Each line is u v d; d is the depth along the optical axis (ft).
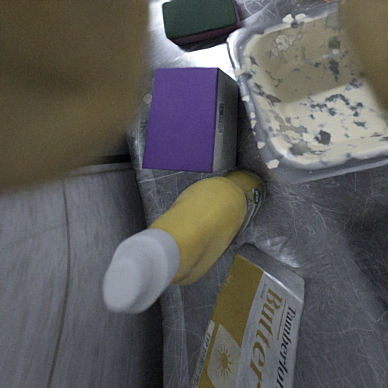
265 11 1.401
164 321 1.082
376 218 1.031
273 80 1.250
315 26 1.034
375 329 0.968
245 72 0.981
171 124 1.017
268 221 1.106
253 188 0.987
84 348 0.939
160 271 0.519
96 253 1.030
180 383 1.043
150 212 1.207
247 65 0.991
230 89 1.174
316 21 0.999
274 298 0.926
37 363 0.846
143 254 0.518
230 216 0.728
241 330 0.928
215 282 1.084
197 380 0.935
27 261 0.842
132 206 1.300
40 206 0.917
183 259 0.587
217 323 0.946
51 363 0.870
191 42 1.435
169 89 1.063
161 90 1.069
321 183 1.107
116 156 1.507
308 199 1.099
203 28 1.332
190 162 0.958
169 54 1.449
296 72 1.265
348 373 0.967
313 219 1.074
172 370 1.049
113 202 1.206
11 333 0.804
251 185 0.995
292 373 0.890
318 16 0.988
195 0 1.394
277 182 1.144
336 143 1.110
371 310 0.976
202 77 1.047
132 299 0.479
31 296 0.838
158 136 1.014
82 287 0.954
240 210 0.774
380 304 0.975
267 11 1.399
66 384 0.900
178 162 0.968
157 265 0.522
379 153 0.812
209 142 0.965
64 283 0.911
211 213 0.690
